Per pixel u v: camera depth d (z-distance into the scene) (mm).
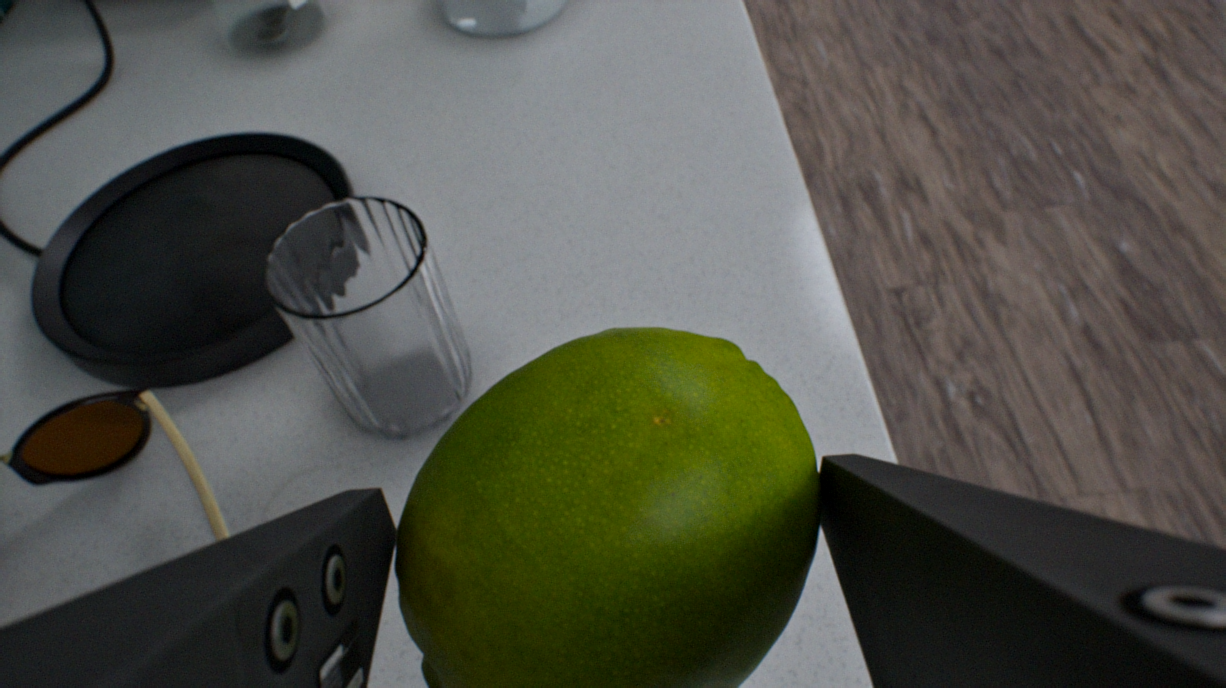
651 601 92
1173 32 2018
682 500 94
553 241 440
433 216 460
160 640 56
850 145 1832
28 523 355
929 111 1888
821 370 375
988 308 1515
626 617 92
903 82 1964
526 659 93
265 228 441
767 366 378
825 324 391
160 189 469
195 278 421
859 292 1562
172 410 388
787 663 295
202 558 79
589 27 570
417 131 510
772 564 99
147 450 374
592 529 92
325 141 511
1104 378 1401
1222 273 1525
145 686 54
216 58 584
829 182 1761
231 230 442
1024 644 60
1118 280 1534
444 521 101
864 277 1585
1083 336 1459
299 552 82
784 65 2042
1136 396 1373
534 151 489
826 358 379
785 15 2185
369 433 371
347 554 97
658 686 95
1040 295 1525
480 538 97
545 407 102
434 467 109
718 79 521
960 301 1530
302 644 81
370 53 571
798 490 104
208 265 426
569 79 533
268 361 402
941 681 76
